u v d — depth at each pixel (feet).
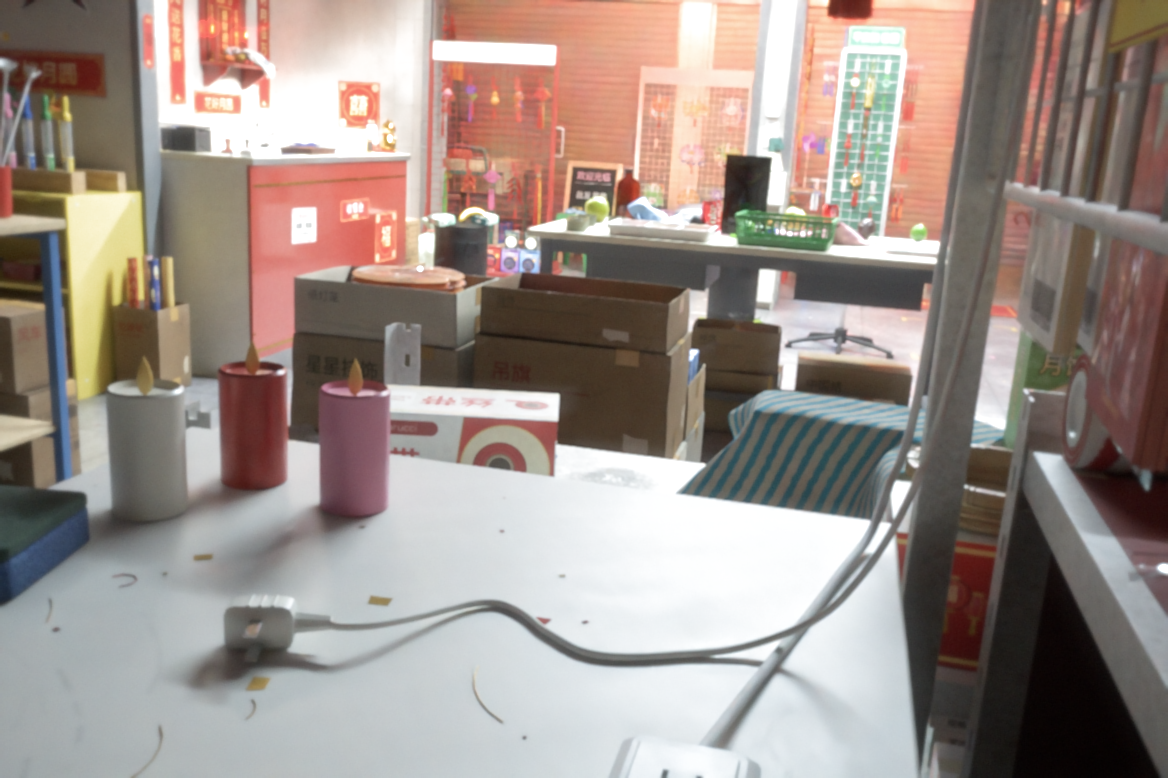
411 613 1.901
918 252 11.315
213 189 13.944
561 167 38.591
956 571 2.714
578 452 4.441
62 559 2.014
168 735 1.490
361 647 1.768
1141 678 1.349
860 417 3.639
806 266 11.334
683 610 1.977
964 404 2.324
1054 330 1.718
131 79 13.418
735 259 11.507
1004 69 2.118
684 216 13.304
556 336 7.071
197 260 14.238
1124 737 2.465
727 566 2.192
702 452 12.408
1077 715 2.482
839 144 17.828
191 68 22.808
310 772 1.425
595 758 1.495
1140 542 1.719
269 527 2.254
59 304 9.021
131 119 13.543
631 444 7.093
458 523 2.340
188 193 14.050
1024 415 2.316
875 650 1.865
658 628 1.899
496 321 7.161
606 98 37.636
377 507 2.362
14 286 12.942
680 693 1.682
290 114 26.006
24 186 12.907
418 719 1.566
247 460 2.448
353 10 25.025
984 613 2.720
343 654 1.742
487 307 7.155
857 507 3.433
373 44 25.086
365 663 1.717
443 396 3.777
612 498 2.557
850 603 2.050
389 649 1.767
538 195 23.103
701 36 36.049
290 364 15.332
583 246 11.900
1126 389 1.233
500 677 1.699
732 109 27.116
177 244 14.261
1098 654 2.438
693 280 12.565
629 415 7.052
